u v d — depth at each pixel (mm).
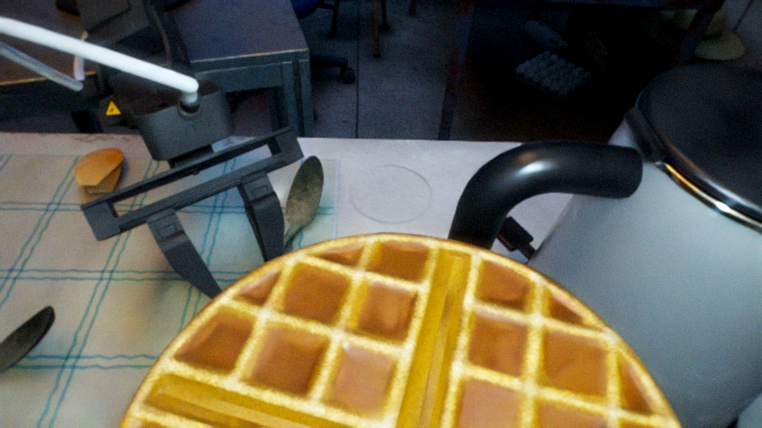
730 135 194
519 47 2547
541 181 207
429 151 525
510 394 155
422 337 167
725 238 186
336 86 2208
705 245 192
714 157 187
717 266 192
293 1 1625
